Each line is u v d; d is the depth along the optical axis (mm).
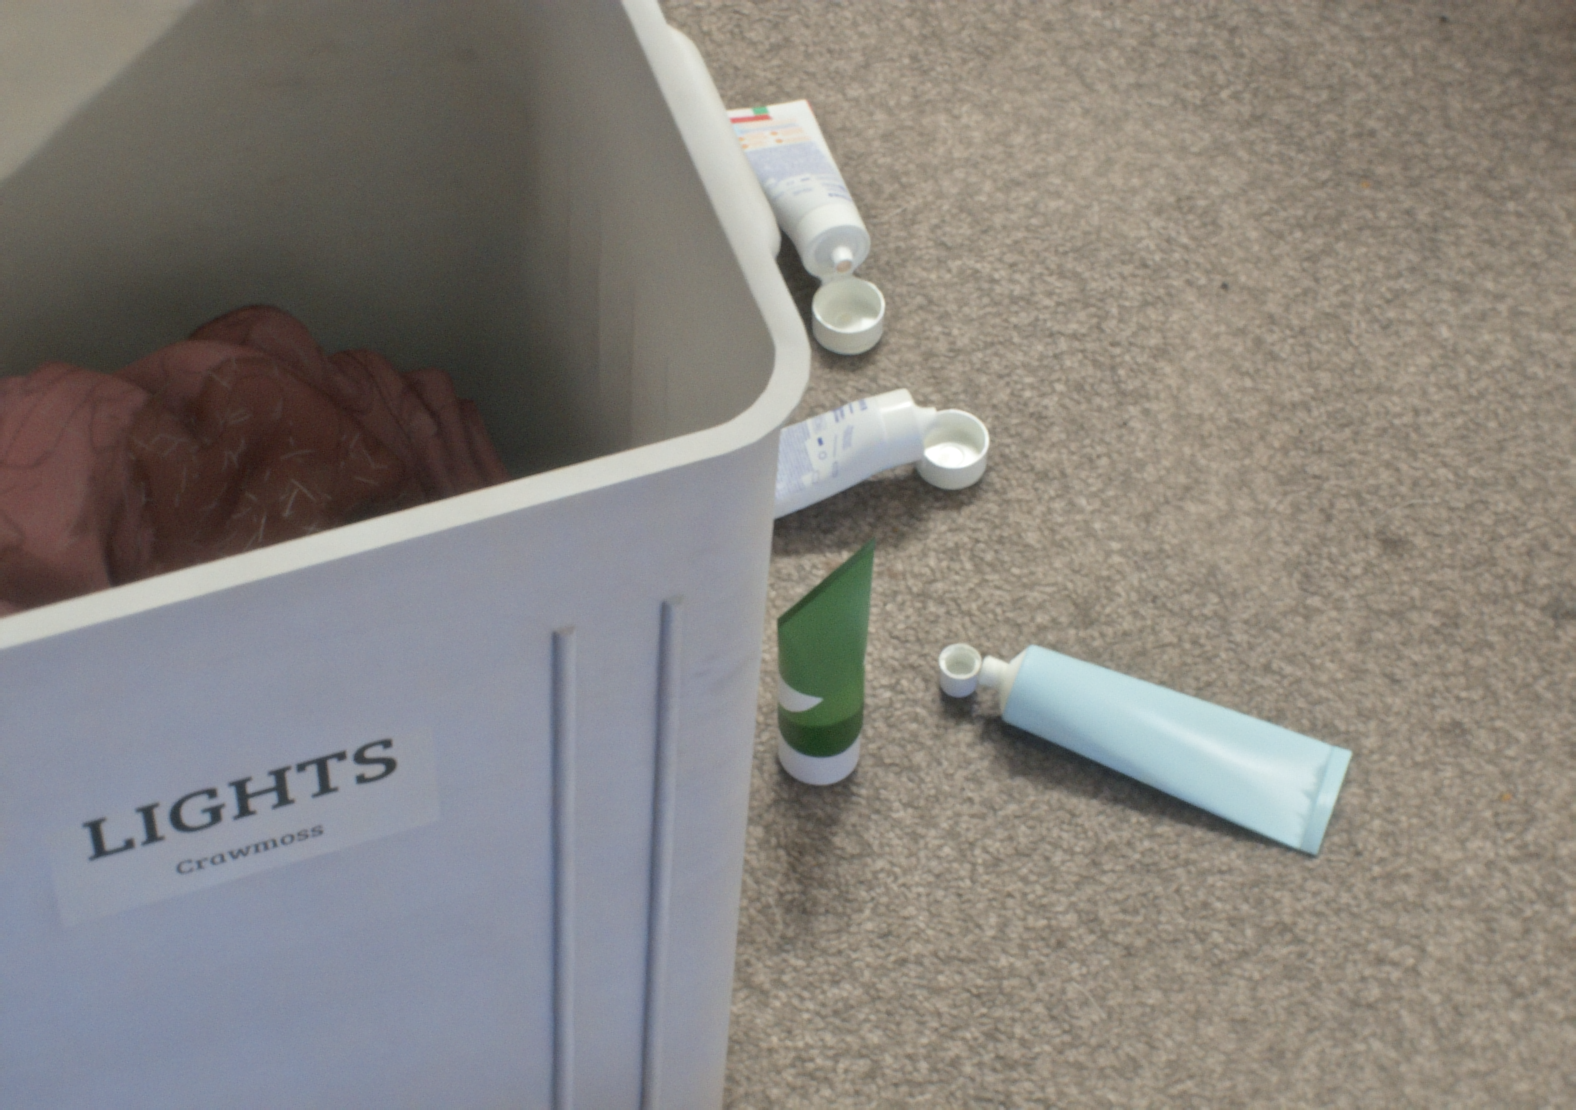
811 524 2183
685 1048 1868
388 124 1864
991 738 2112
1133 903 2061
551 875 1716
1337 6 2387
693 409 1685
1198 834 2083
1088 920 2055
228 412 1787
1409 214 2304
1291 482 2203
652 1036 1840
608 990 1805
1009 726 2116
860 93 2346
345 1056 1774
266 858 1631
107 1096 1735
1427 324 2262
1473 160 2326
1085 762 2105
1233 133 2334
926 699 2125
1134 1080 2007
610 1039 1838
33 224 1838
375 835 1644
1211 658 2141
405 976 1740
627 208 1707
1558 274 2283
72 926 1629
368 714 1584
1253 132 2335
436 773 1630
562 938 1750
